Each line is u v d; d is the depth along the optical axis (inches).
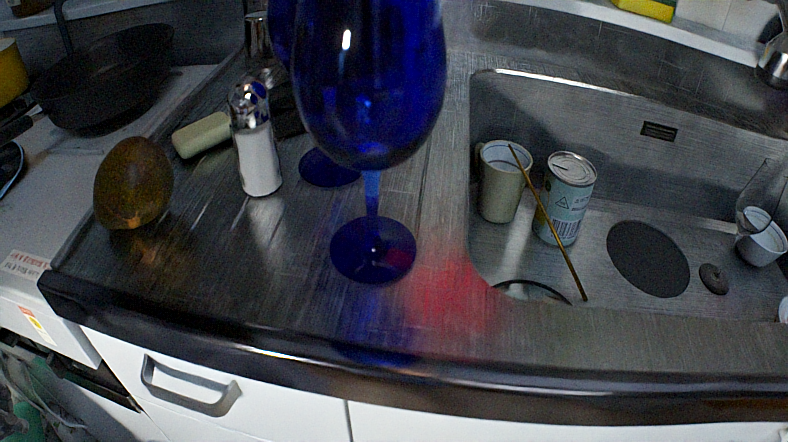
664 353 10.66
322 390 11.35
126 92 18.86
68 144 20.08
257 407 14.53
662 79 23.24
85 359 15.10
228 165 16.57
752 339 10.67
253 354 10.77
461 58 24.26
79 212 15.89
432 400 10.73
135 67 18.43
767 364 9.98
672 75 22.87
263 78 22.24
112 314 11.27
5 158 18.05
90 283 11.84
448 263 13.11
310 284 12.46
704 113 22.04
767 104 21.91
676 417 10.10
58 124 18.30
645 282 22.66
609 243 24.89
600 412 10.17
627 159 25.15
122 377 16.33
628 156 25.01
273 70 22.83
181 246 13.42
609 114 23.60
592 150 25.33
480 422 12.46
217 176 16.07
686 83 22.90
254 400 14.16
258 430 16.14
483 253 23.96
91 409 22.74
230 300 11.97
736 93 22.16
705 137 22.76
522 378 10.14
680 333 11.09
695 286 22.12
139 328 11.37
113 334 12.20
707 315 20.55
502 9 23.00
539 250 24.18
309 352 10.62
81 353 14.78
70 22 26.34
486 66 23.58
